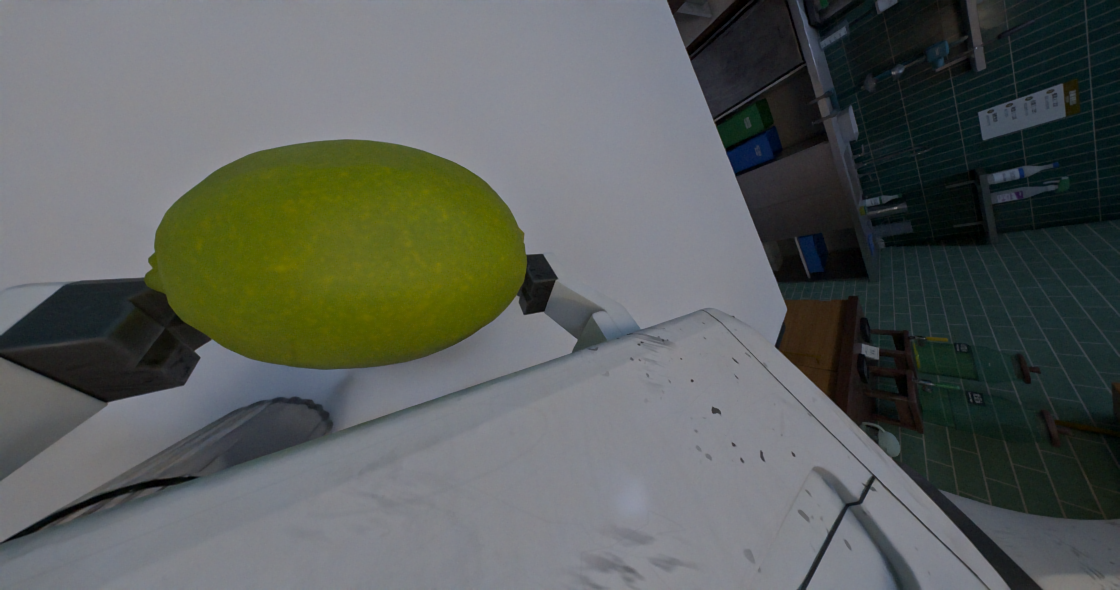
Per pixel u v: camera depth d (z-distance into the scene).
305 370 0.172
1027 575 0.169
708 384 0.053
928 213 1.992
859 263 2.209
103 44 0.144
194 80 0.161
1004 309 1.378
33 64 0.131
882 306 1.752
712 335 0.067
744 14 1.772
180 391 0.143
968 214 1.863
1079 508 0.796
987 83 1.569
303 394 0.170
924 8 1.587
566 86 0.345
